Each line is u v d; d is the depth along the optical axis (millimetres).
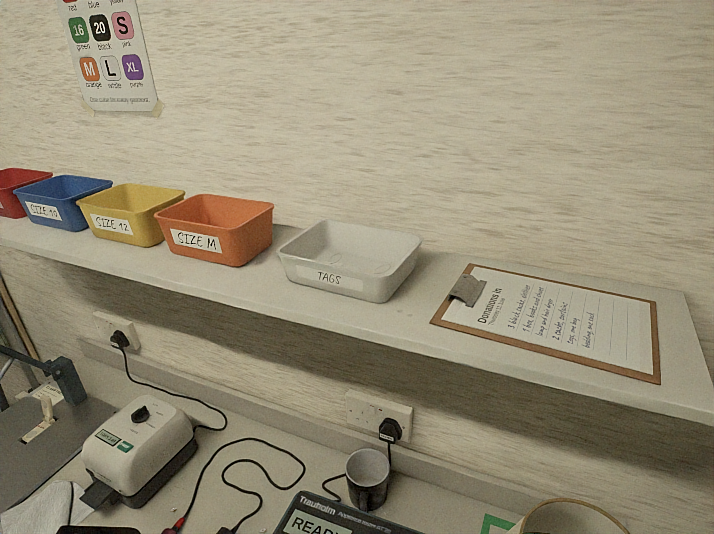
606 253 623
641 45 500
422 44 598
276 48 686
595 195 595
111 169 969
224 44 719
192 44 743
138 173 939
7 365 1012
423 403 901
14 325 1499
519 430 832
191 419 1155
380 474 965
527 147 603
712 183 532
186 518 916
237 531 891
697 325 614
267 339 1011
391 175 704
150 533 888
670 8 474
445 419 897
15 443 1071
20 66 943
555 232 639
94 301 1252
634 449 747
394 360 880
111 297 1205
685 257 582
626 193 578
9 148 1095
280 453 1057
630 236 599
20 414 1155
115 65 829
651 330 519
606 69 525
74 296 1288
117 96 862
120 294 1179
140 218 724
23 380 1779
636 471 766
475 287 608
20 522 882
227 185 852
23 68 942
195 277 667
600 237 616
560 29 526
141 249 757
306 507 837
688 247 575
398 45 611
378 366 906
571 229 628
